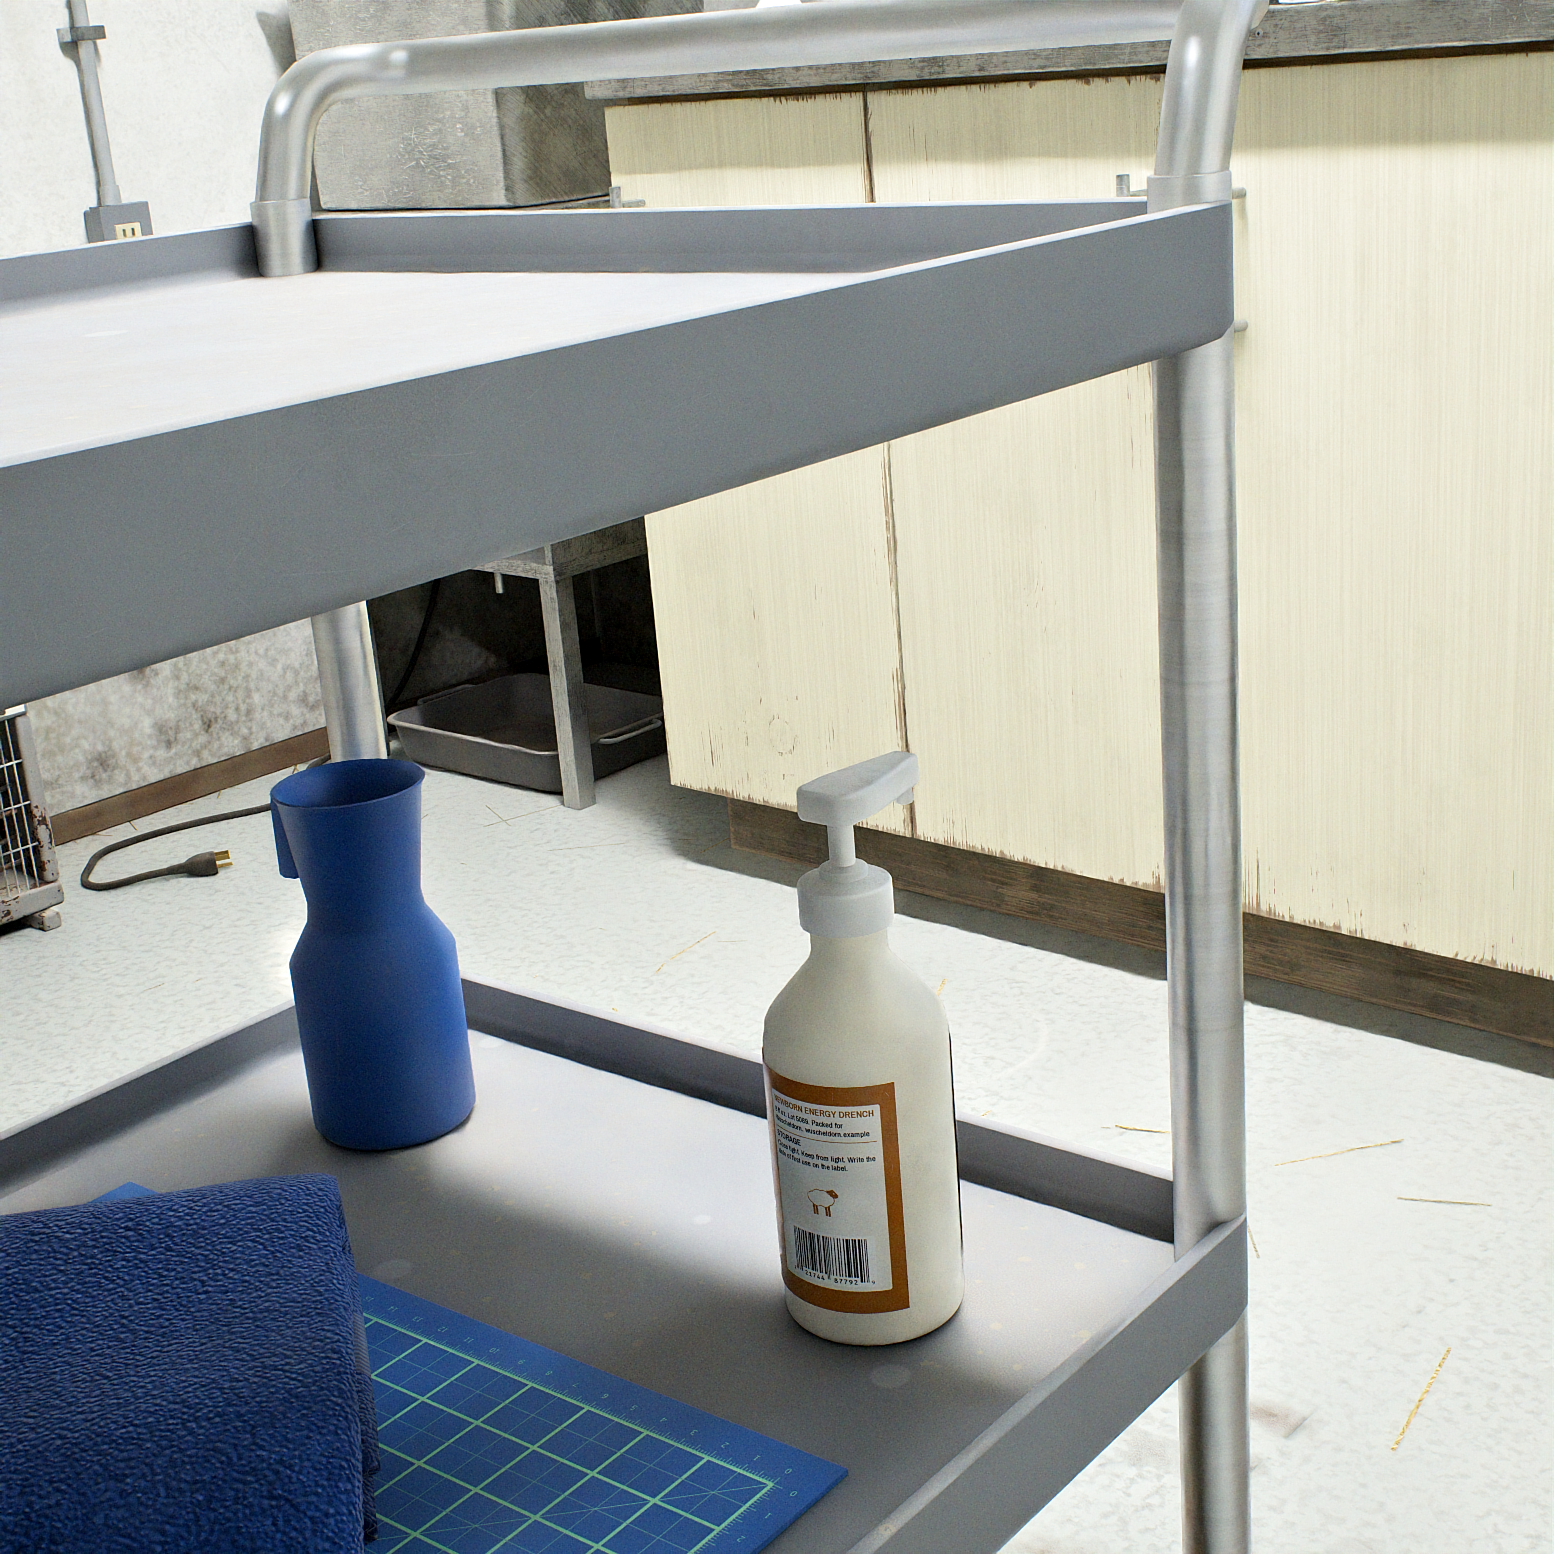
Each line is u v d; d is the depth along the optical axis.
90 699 2.873
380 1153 0.914
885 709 2.327
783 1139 0.738
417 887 0.909
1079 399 2.054
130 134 2.791
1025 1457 0.676
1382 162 1.793
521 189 2.654
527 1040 1.005
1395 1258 1.694
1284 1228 1.748
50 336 0.771
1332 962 2.139
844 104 2.140
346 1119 0.912
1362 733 1.954
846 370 0.535
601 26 0.875
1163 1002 2.162
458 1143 0.917
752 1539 0.657
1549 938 1.888
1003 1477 0.667
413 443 0.434
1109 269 0.618
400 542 0.435
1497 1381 1.536
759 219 0.791
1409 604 1.888
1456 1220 1.740
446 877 2.651
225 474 0.401
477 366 0.444
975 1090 2.015
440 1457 0.707
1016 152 2.024
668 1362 0.752
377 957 0.893
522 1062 0.986
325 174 2.875
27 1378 0.679
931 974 2.269
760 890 2.531
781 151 2.209
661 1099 0.941
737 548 2.406
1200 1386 0.790
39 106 2.697
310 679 3.122
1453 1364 1.559
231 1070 0.990
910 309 0.551
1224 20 0.661
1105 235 0.614
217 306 0.827
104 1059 2.229
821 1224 0.737
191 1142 0.937
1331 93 1.805
